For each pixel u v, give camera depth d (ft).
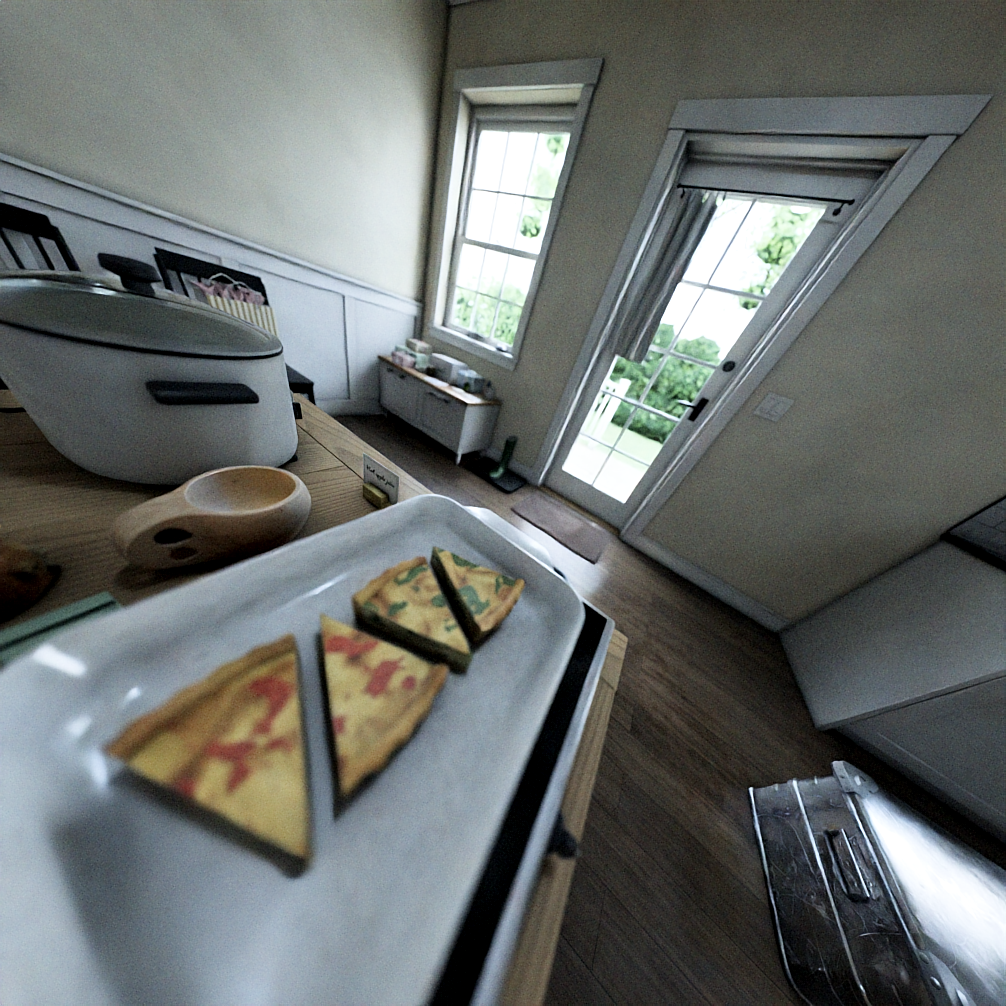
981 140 2.829
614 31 3.987
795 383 4.143
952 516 3.733
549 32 4.376
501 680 0.677
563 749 0.625
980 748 3.001
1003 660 2.738
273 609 0.644
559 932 1.868
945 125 2.873
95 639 0.436
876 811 2.119
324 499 1.314
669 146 4.023
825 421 4.100
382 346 7.360
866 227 3.337
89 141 3.239
